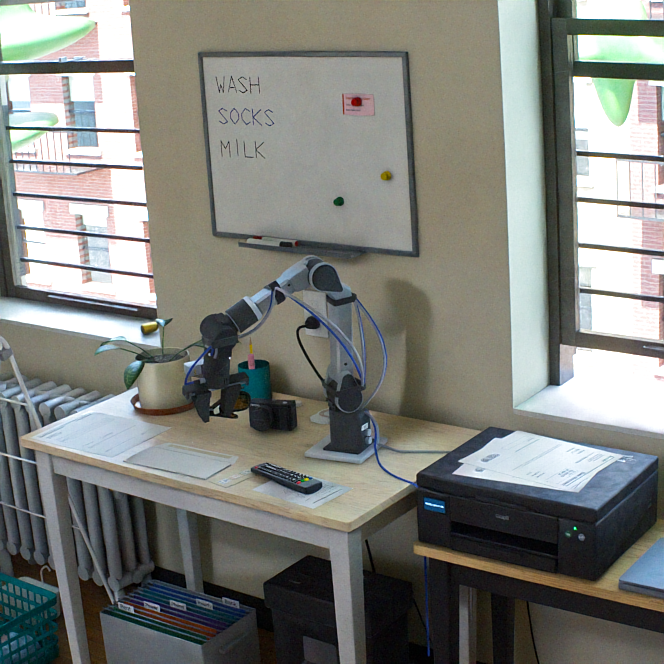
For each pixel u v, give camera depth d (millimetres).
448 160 3036
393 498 2839
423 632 3457
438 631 2934
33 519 4032
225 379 2968
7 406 3971
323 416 3295
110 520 3819
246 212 3431
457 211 3059
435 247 3121
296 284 2931
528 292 3101
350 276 3293
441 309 3157
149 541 4017
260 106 3312
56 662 3686
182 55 3429
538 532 2683
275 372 3525
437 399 3233
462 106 2976
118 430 3315
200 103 3435
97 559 3618
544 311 3176
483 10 2876
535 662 3262
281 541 3678
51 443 3256
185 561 3805
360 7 3065
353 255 3208
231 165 3419
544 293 3166
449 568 2876
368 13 3057
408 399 3286
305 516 2785
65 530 3373
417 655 3487
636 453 2843
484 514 2753
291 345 3467
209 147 3447
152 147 3578
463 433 3146
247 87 3321
